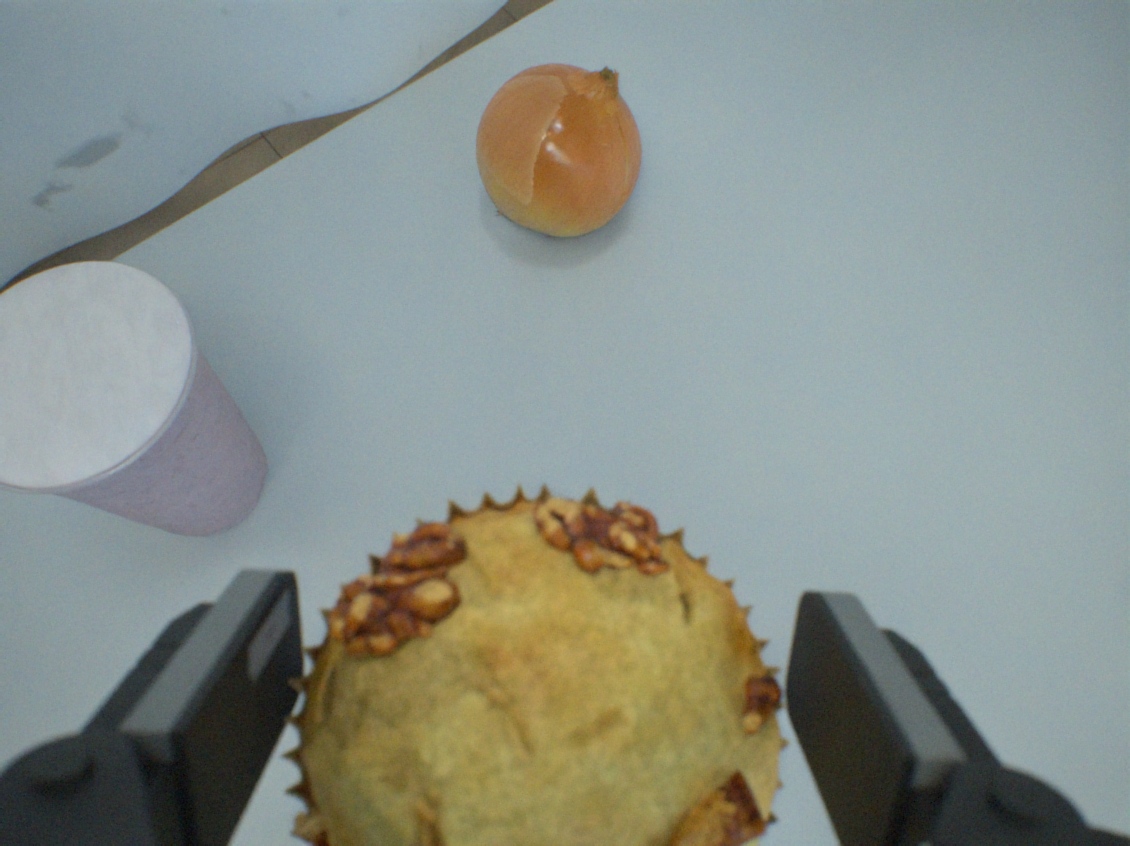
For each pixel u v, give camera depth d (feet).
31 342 0.950
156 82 1.365
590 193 1.278
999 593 1.213
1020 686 1.163
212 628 0.323
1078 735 1.136
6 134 1.255
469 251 1.465
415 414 1.347
